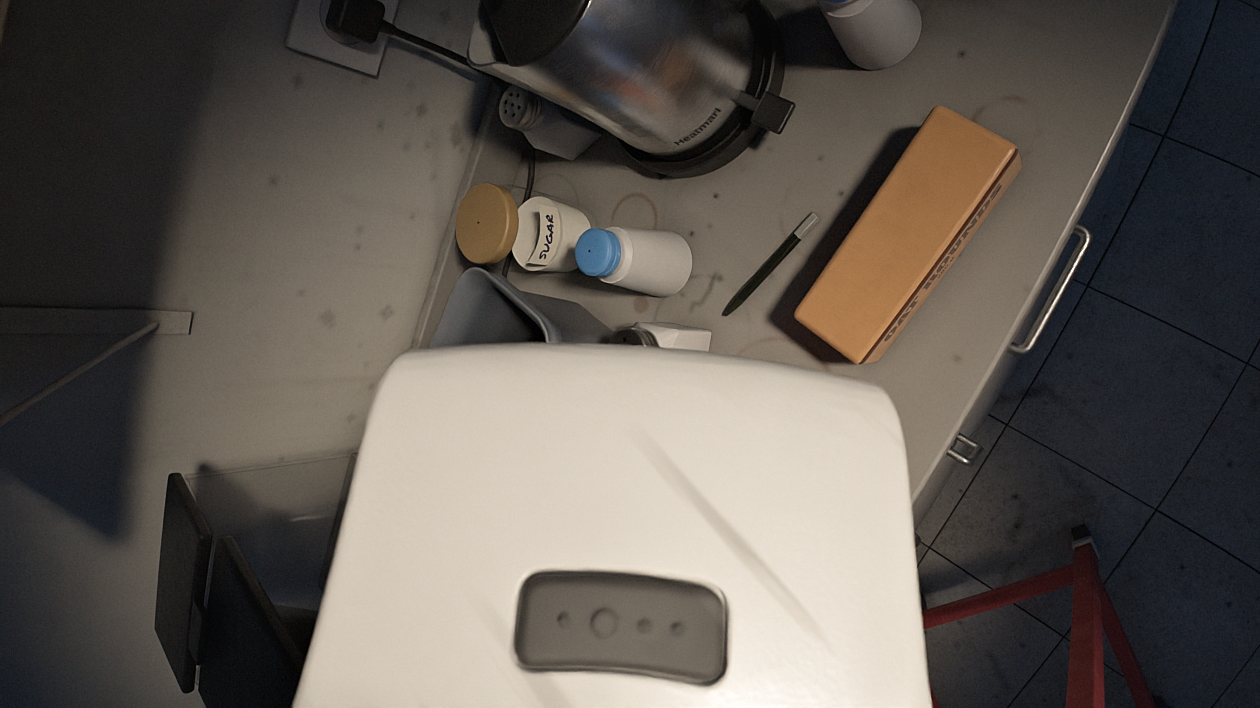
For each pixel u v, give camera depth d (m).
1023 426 1.171
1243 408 0.948
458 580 0.064
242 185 0.515
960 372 0.440
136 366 0.516
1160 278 1.028
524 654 0.060
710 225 0.559
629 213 0.613
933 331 0.450
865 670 0.061
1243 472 0.946
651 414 0.071
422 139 0.620
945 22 0.438
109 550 0.568
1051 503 1.139
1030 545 1.161
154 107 0.437
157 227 0.479
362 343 0.685
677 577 0.065
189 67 0.441
